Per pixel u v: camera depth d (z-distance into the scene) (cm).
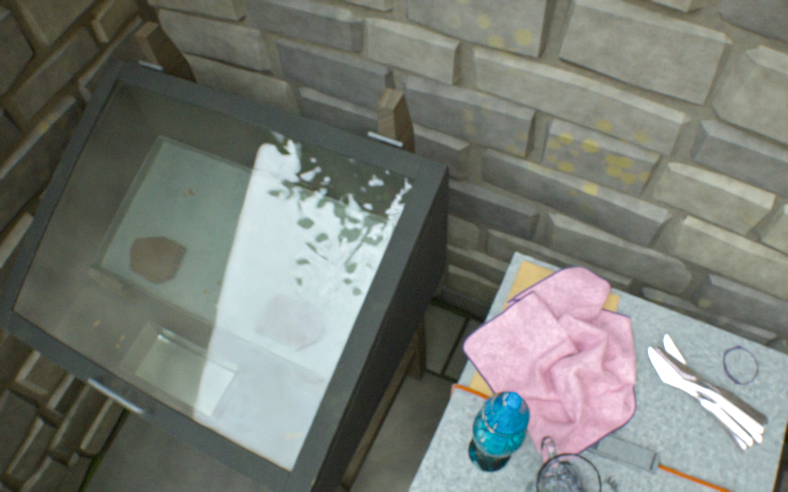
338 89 121.7
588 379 85.5
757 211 96.7
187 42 131.0
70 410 151.1
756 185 95.0
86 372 97.8
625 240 124.5
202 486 163.3
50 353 99.9
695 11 75.2
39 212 106.7
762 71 75.2
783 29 69.4
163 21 128.7
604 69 89.0
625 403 84.7
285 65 124.2
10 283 104.7
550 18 86.6
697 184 99.7
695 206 104.5
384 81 113.6
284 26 112.6
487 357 89.9
